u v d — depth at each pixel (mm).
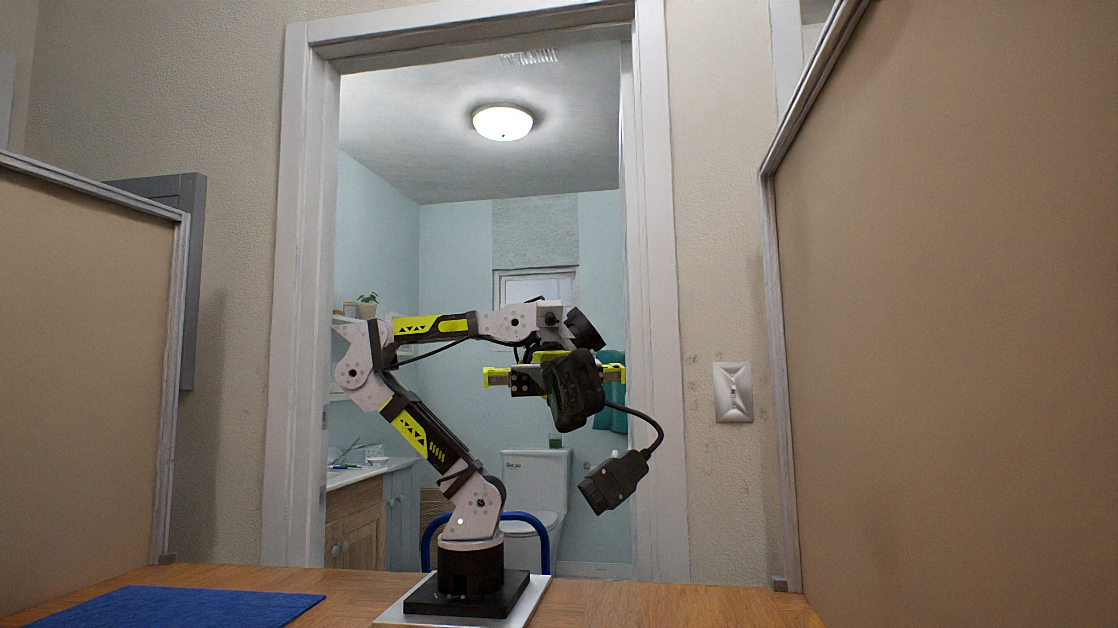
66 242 880
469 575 759
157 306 1035
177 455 1296
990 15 312
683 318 1121
